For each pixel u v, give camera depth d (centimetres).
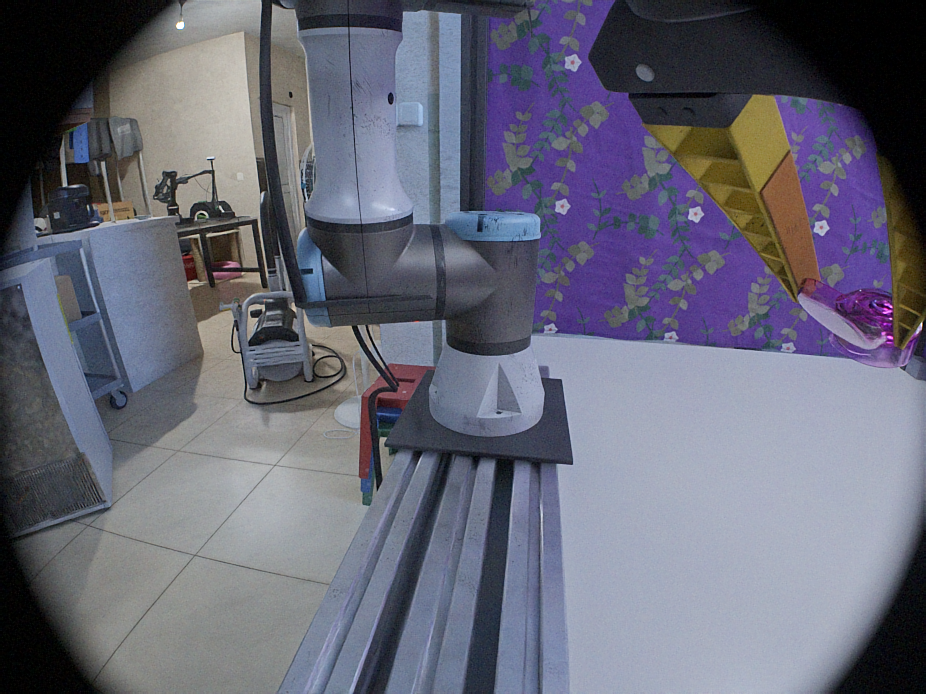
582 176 71.5
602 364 70.3
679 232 72.3
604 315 81.0
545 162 71.0
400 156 127.0
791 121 60.6
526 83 65.4
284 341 219.3
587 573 32.1
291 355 215.7
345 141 28.5
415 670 21.5
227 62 416.1
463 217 35.4
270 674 89.4
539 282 80.3
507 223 34.6
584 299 80.9
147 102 445.7
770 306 75.0
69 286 167.9
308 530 132.1
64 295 165.9
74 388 130.9
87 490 136.5
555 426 43.3
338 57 25.2
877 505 37.3
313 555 122.9
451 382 41.5
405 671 21.4
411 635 23.4
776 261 17.0
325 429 187.5
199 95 436.0
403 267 34.4
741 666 24.4
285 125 522.4
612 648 26.4
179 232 317.2
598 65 11.9
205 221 344.5
